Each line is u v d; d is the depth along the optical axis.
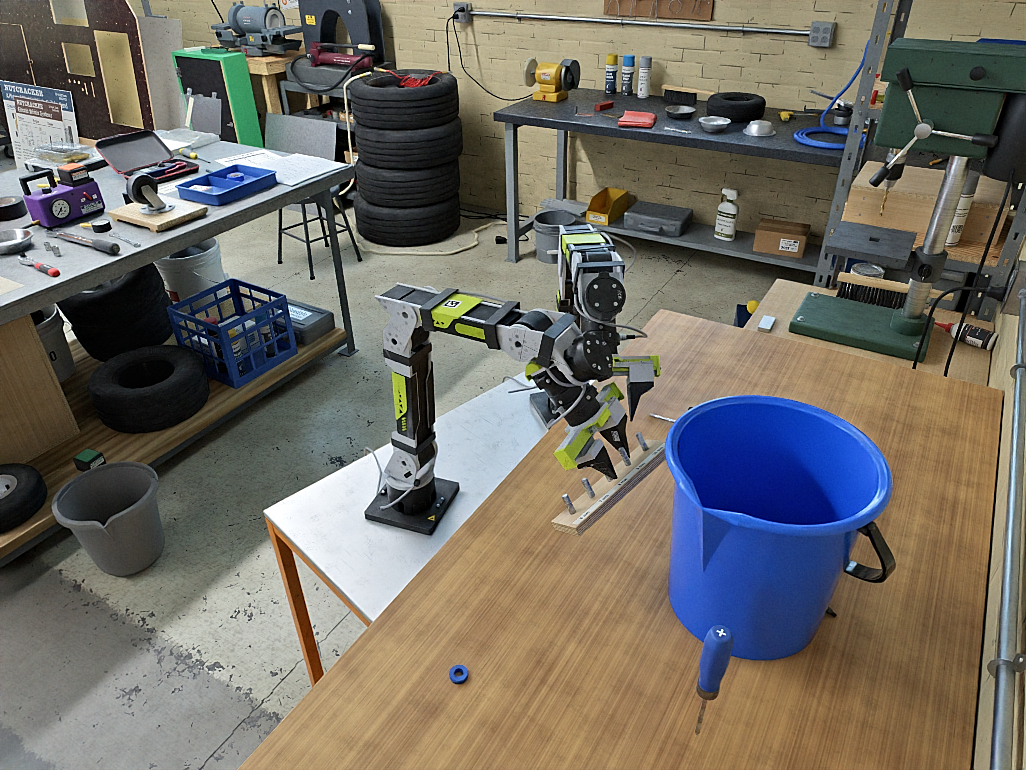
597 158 4.450
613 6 3.956
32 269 2.160
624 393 1.524
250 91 4.860
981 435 1.387
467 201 5.112
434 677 0.975
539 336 1.033
